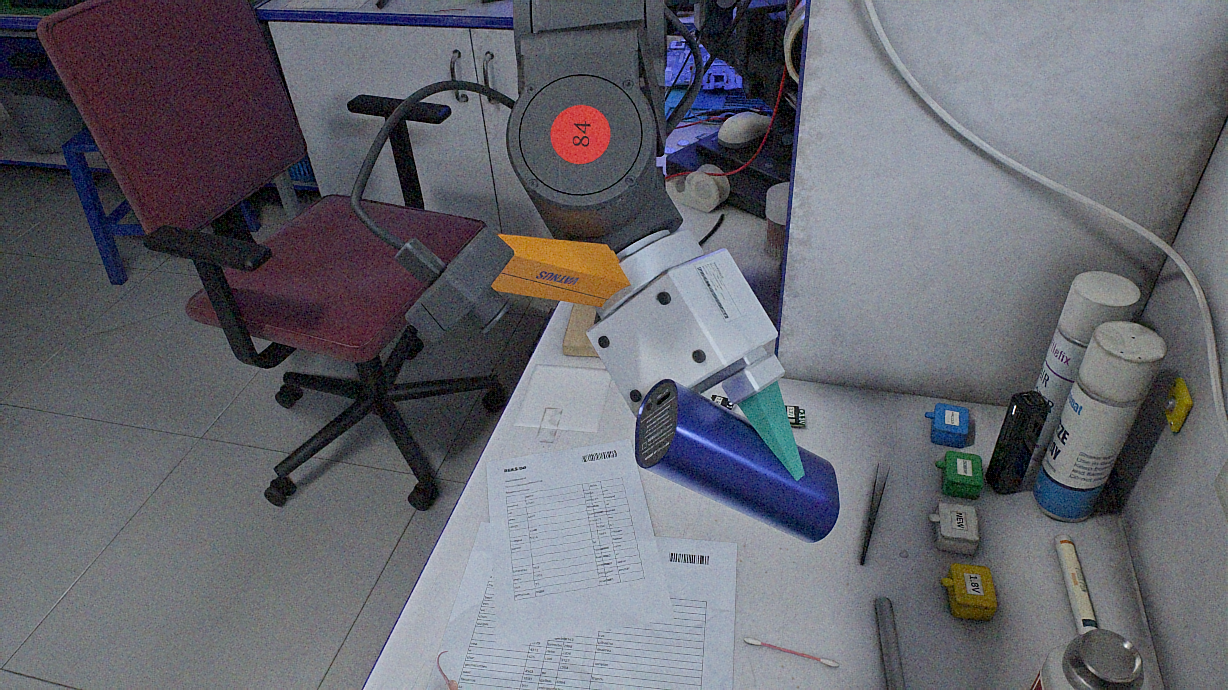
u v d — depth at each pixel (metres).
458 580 0.740
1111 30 0.628
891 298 0.821
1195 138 0.660
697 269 0.382
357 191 0.326
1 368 2.246
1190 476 0.634
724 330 0.374
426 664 0.679
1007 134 0.695
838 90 0.708
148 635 1.587
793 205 0.786
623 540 0.762
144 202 1.475
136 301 2.455
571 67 0.330
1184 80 0.636
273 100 1.692
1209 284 0.642
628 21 0.363
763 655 0.669
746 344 0.380
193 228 1.570
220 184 1.599
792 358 0.899
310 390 2.107
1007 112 0.684
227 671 1.521
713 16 1.256
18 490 1.896
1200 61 0.625
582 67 0.329
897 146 0.725
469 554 0.761
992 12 0.641
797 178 0.767
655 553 0.748
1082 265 0.750
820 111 0.723
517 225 2.272
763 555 0.743
